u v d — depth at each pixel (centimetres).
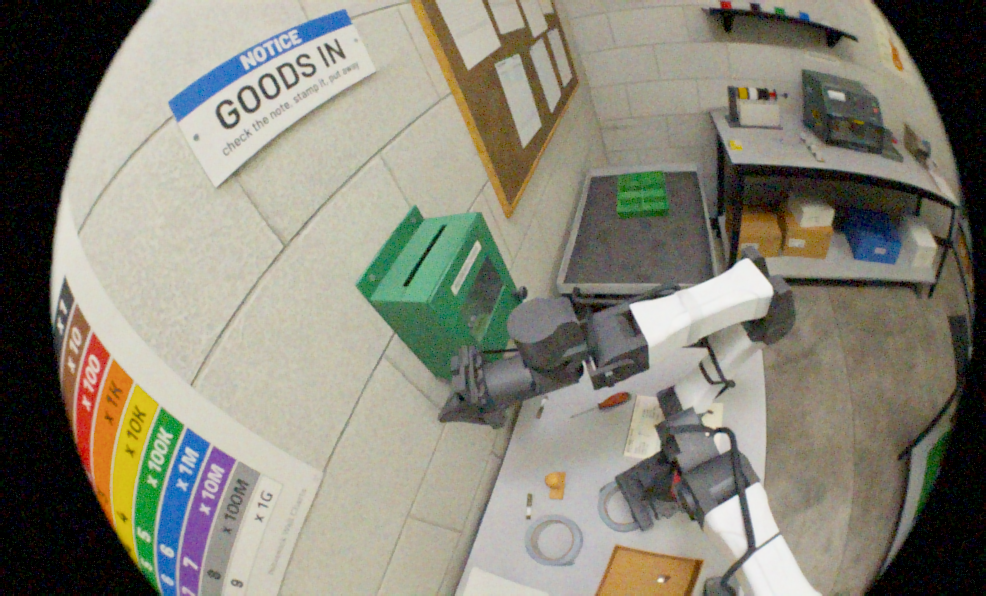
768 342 40.0
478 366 40.3
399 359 50.3
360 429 42.6
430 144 55.4
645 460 44.4
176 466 18.2
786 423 115.0
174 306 21.0
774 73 117.6
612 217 118.1
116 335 14.1
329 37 33.1
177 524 15.5
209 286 24.7
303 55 30.4
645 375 78.3
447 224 50.1
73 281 7.9
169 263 20.4
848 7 50.3
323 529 34.2
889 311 112.5
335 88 36.1
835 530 68.4
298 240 34.7
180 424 20.0
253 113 26.5
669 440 36.9
